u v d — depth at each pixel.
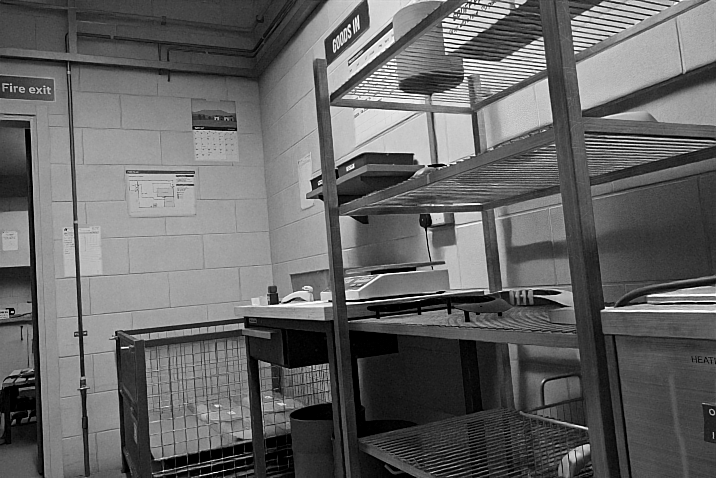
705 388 0.609
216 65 3.958
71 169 3.464
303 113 3.340
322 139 1.596
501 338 1.011
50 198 3.414
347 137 2.838
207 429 2.944
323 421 2.193
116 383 3.473
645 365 0.672
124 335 2.936
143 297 3.592
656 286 0.687
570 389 1.630
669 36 1.324
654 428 0.665
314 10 3.138
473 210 1.810
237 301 3.843
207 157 3.860
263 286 3.931
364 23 2.628
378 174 2.212
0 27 3.413
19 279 6.605
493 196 1.669
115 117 3.636
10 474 3.499
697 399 0.618
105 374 3.452
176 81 3.827
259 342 2.319
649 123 0.899
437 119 2.153
